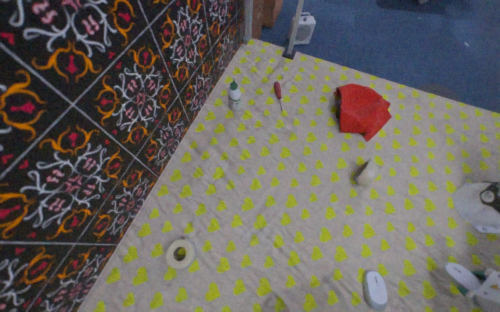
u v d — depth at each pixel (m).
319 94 0.985
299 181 0.801
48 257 0.450
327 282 0.664
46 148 0.368
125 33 0.434
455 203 0.788
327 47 2.179
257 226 0.725
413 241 0.730
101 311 0.604
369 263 0.693
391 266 0.693
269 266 0.675
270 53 1.083
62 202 0.434
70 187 0.439
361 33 2.307
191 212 0.732
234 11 0.882
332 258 0.694
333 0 2.543
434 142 0.907
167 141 0.746
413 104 0.991
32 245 0.408
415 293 0.664
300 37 2.098
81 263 0.550
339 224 0.741
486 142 0.921
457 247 0.730
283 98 0.963
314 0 2.523
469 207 0.749
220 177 0.791
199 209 0.738
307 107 0.949
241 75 1.009
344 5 2.512
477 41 2.345
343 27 2.334
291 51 1.053
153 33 0.505
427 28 2.404
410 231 0.744
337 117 0.920
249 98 0.953
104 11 0.379
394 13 2.495
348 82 1.027
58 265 0.483
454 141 0.915
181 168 0.798
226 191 0.770
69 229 0.475
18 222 0.369
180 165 0.803
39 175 0.373
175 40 0.591
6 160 0.321
